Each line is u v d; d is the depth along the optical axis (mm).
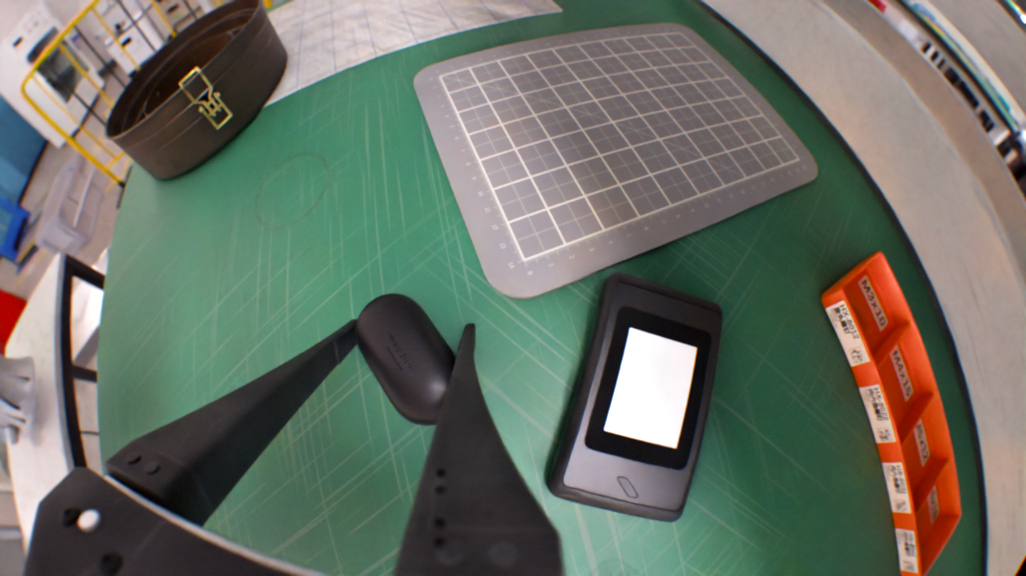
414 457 158
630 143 223
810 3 173
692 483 146
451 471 73
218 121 228
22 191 1731
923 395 133
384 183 221
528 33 283
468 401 103
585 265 190
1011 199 82
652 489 132
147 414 162
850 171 219
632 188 209
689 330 158
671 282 187
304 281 196
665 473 134
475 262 196
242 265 203
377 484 153
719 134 227
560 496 135
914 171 147
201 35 263
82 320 938
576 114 235
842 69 178
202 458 63
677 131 228
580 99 241
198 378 173
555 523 144
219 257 207
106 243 1208
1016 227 81
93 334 920
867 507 120
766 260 190
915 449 124
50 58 1243
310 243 206
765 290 182
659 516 127
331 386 172
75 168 1107
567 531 142
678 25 290
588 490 134
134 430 157
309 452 158
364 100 256
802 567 115
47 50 480
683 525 138
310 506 147
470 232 201
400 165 226
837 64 181
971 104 1171
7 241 1084
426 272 195
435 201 213
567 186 210
